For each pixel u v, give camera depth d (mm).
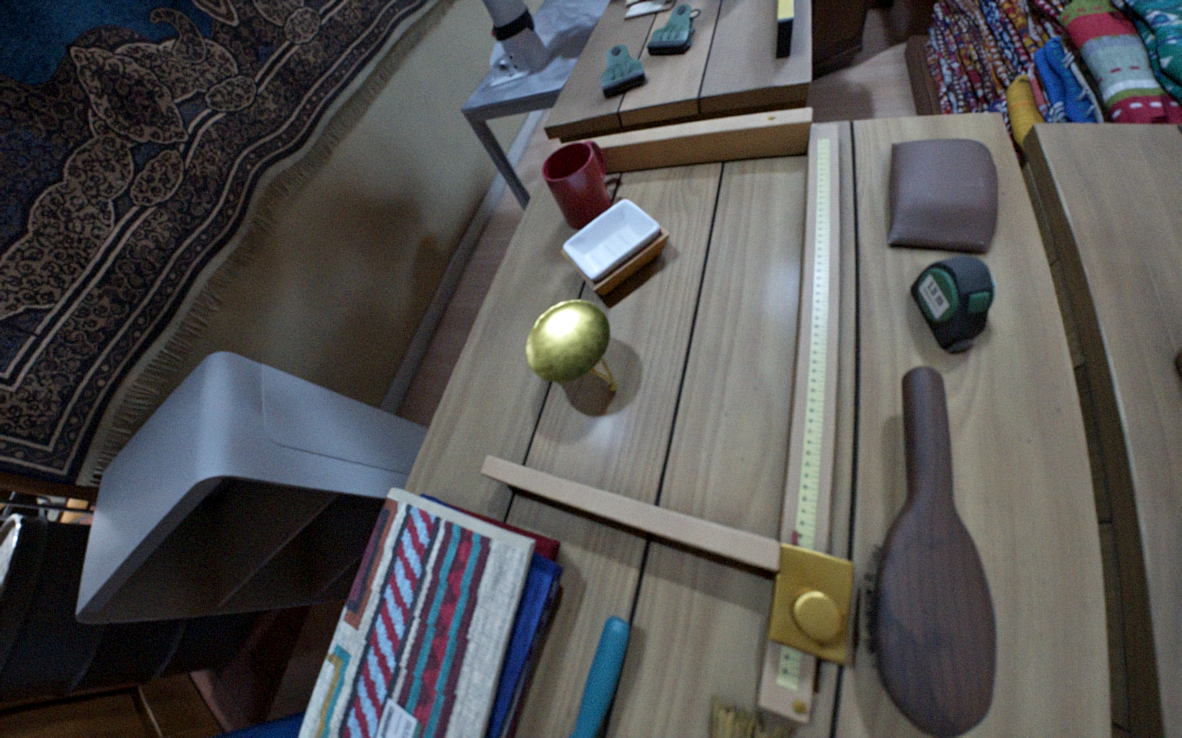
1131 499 237
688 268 457
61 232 702
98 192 753
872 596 264
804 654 249
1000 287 317
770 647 258
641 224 467
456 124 1803
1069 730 189
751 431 349
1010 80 809
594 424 413
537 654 332
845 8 1364
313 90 1154
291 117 1128
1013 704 207
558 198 513
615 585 335
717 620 295
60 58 633
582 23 1117
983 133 386
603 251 494
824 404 315
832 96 1559
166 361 927
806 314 355
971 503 263
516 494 412
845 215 409
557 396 448
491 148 1268
